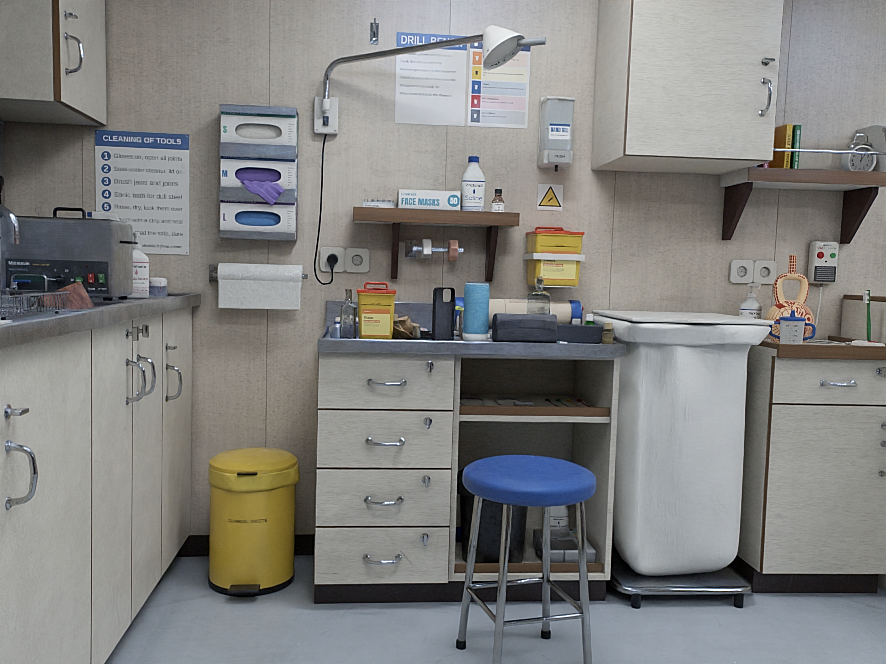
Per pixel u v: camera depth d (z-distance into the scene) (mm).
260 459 2482
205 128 2673
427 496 2364
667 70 2431
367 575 2366
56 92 2242
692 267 2871
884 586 2670
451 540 2402
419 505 2364
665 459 2470
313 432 2790
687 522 2485
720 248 2875
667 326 2387
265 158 2624
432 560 2381
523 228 2801
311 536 2812
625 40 2460
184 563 2716
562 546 2514
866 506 2568
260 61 2672
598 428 2549
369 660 2084
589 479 1980
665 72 2431
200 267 2708
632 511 2489
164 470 2381
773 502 2538
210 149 2680
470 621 2330
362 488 2344
